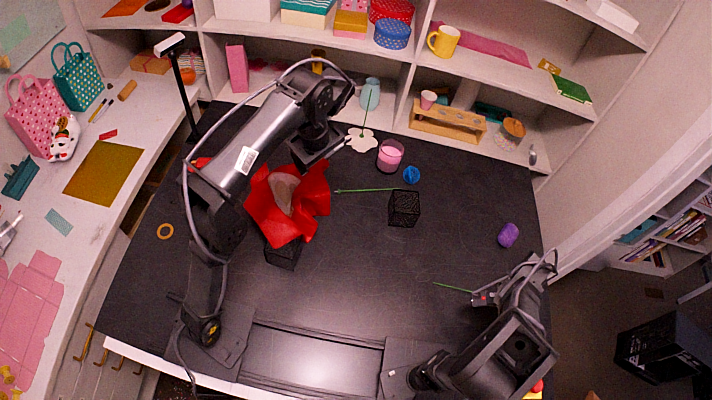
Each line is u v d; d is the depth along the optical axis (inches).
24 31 29.07
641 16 29.94
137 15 42.12
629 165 34.26
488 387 13.57
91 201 34.33
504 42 48.38
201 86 53.43
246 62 50.77
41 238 30.49
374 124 52.30
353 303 32.05
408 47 42.04
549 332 31.98
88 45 44.00
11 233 28.67
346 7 44.92
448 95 56.82
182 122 53.96
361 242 35.92
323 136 23.22
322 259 34.30
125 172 37.29
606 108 38.63
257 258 33.45
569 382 60.63
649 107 30.83
